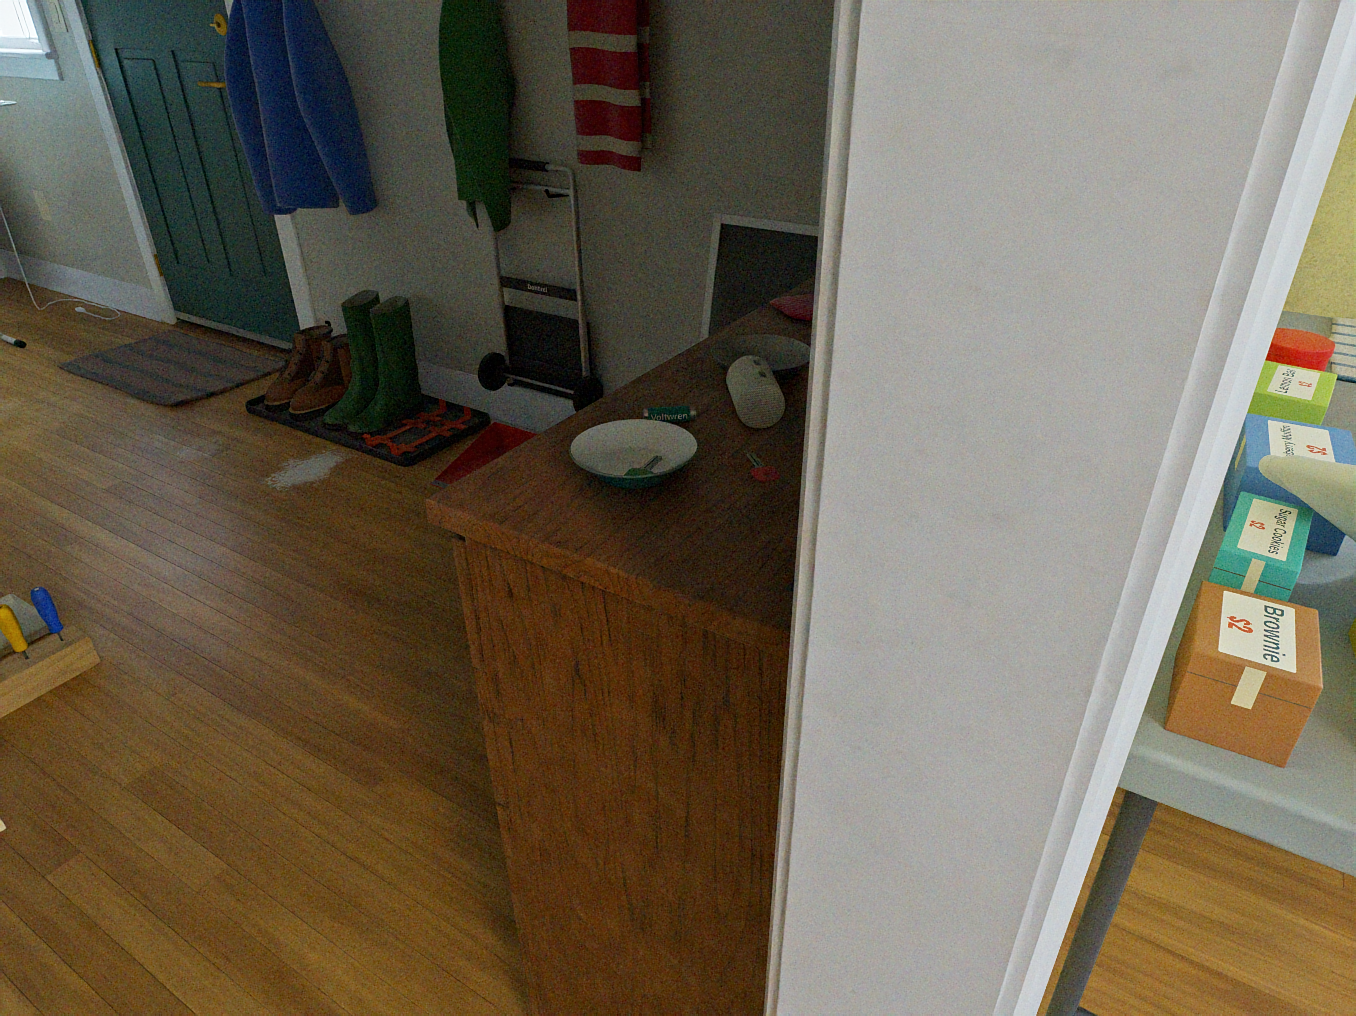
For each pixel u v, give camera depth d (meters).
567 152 2.288
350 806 1.516
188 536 2.268
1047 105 0.266
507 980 1.248
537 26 2.173
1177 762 0.620
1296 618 0.636
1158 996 1.222
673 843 0.763
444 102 2.207
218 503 2.412
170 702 1.739
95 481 2.525
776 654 0.583
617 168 2.229
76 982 1.246
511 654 0.769
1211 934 1.301
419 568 2.137
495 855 1.429
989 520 0.337
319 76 2.443
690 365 0.972
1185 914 1.330
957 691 0.380
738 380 0.837
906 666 0.389
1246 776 0.606
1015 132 0.274
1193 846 1.435
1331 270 1.540
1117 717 0.351
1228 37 0.236
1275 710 0.596
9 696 1.707
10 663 1.735
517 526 0.685
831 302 0.336
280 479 2.526
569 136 2.264
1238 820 0.611
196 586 2.077
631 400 0.891
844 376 0.343
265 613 1.986
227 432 2.799
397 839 1.457
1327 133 0.283
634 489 0.734
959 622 0.364
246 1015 1.206
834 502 0.371
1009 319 0.300
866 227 0.312
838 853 0.468
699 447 0.800
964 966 0.454
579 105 2.093
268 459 2.636
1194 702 0.623
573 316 2.522
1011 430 0.316
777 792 0.659
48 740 1.652
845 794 0.445
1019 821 0.393
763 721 0.633
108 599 2.034
